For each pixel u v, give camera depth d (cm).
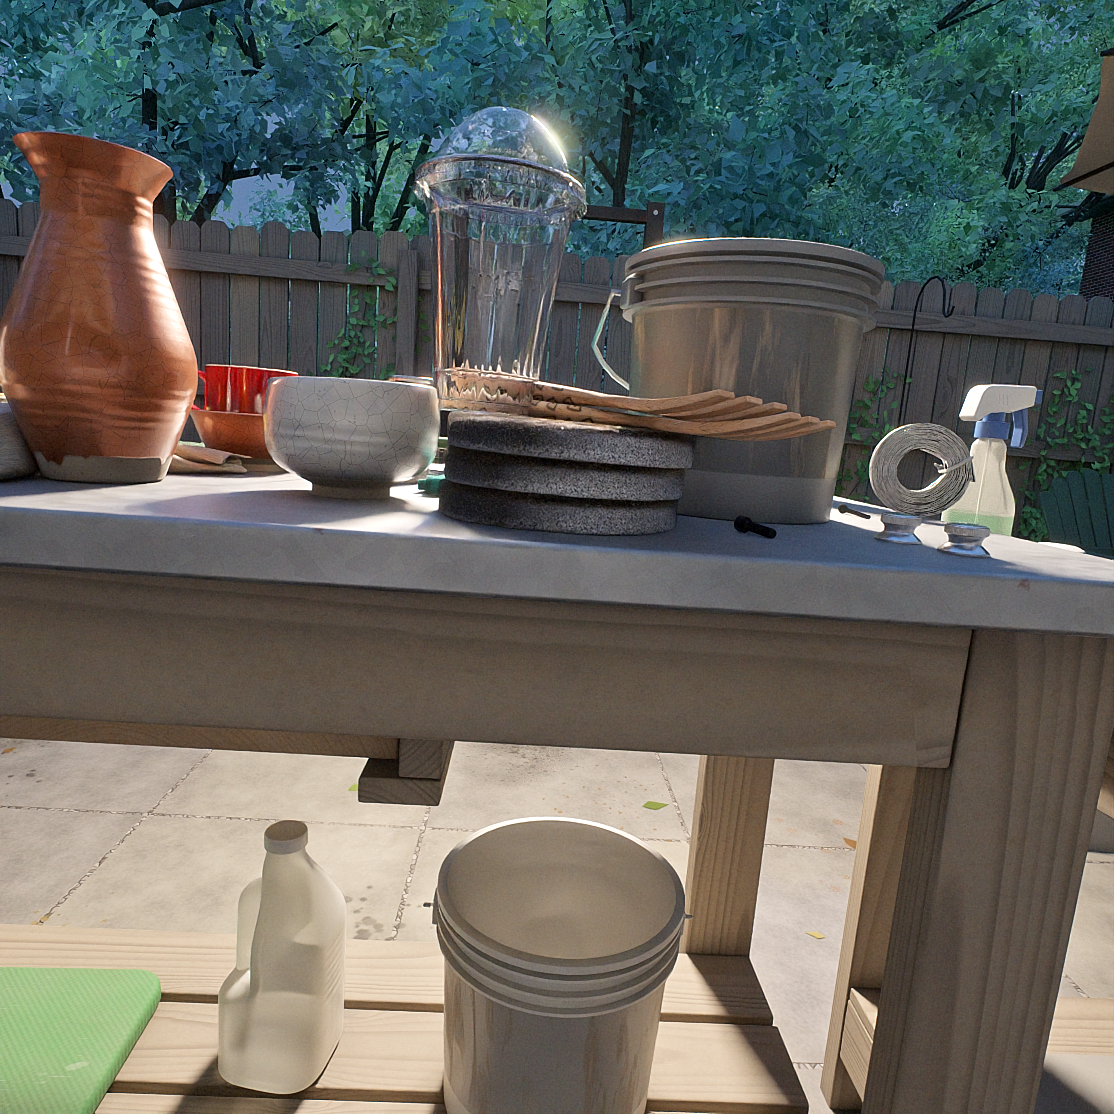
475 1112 69.0
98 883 141.5
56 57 758.5
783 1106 78.0
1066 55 1570.2
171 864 149.0
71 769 183.6
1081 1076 87.3
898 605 37.4
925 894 44.2
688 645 40.6
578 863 85.8
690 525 48.2
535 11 1109.8
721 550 38.2
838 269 49.3
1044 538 407.4
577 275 377.3
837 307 49.7
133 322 45.0
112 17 1024.5
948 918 43.8
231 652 39.8
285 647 39.9
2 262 367.5
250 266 367.8
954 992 44.6
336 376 380.5
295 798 177.8
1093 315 389.1
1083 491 350.2
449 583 36.4
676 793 194.4
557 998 62.9
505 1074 66.3
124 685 39.9
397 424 46.4
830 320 50.7
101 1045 75.6
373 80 928.2
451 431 42.5
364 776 45.3
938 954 44.2
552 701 40.9
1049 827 43.0
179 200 2095.9
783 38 969.3
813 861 167.3
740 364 50.6
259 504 42.6
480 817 175.4
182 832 160.3
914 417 394.8
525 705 40.8
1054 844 43.2
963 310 386.4
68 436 44.9
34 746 194.0
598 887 85.2
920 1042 45.1
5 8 864.2
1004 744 42.0
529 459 40.4
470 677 40.5
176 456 56.1
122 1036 76.9
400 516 42.0
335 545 35.9
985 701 41.6
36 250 44.1
